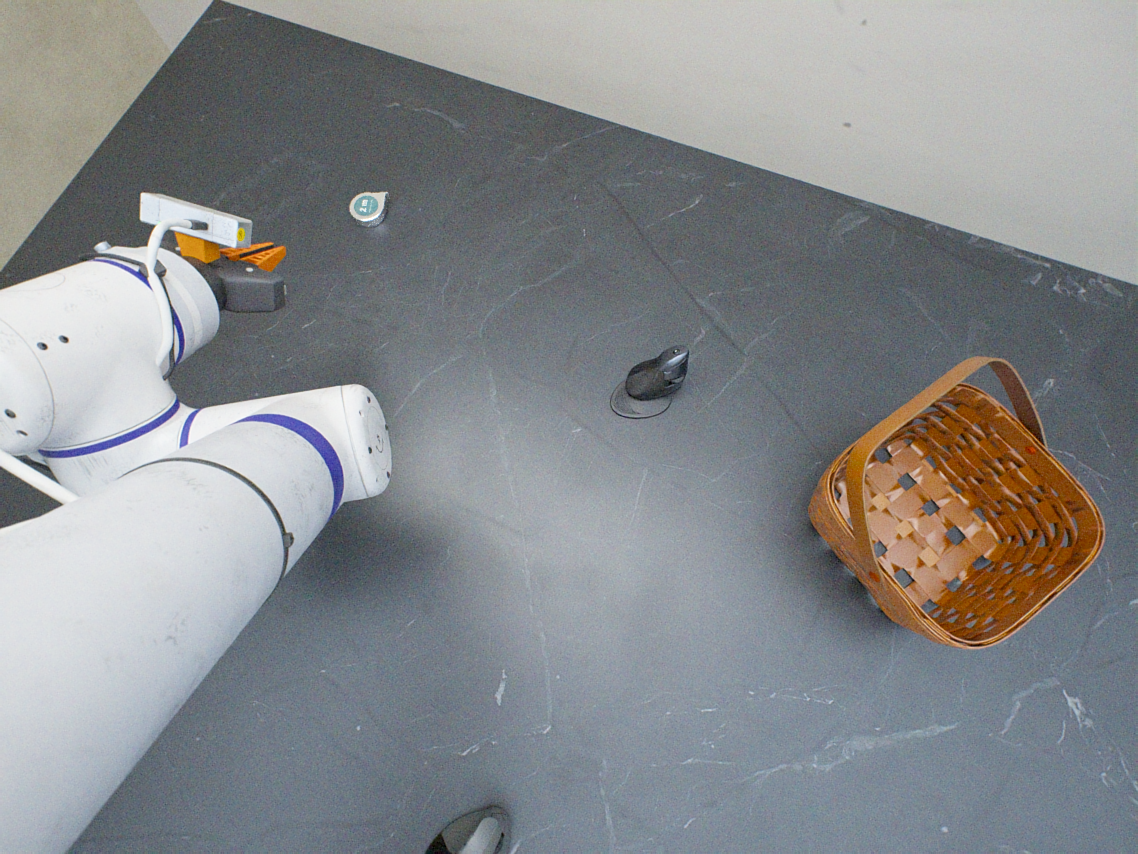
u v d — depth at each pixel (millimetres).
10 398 389
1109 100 864
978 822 671
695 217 910
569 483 787
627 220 908
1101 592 745
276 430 408
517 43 1117
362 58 1004
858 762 689
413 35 1183
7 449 416
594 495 782
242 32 1021
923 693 711
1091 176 973
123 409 459
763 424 811
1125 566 755
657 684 714
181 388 827
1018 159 989
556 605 741
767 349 844
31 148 1261
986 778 684
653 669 719
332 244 896
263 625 734
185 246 562
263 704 707
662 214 911
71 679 186
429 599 743
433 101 976
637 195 922
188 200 919
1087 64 833
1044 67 855
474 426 810
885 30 882
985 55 867
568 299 868
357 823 671
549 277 879
